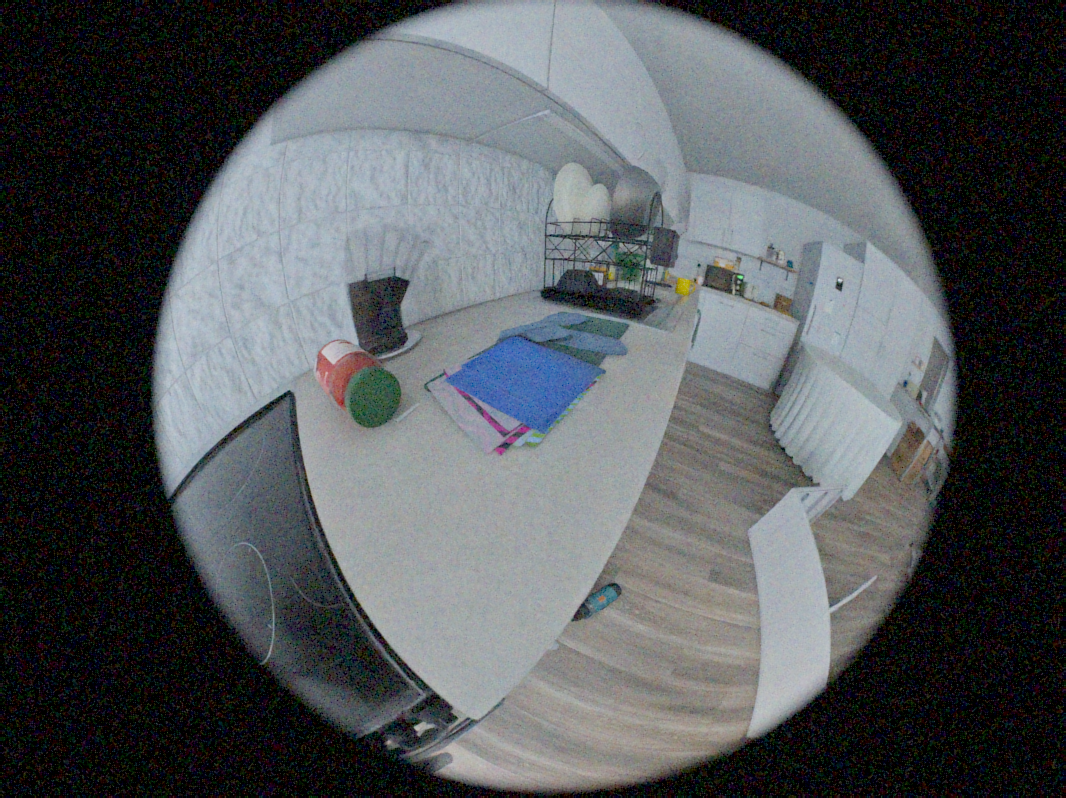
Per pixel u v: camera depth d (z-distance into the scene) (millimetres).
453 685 50
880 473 749
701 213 1834
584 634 575
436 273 518
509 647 78
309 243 229
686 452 1374
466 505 156
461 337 436
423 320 544
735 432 1521
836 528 634
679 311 722
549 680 409
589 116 296
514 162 526
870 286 723
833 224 946
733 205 1570
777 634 298
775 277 1844
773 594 470
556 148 469
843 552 470
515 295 789
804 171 602
